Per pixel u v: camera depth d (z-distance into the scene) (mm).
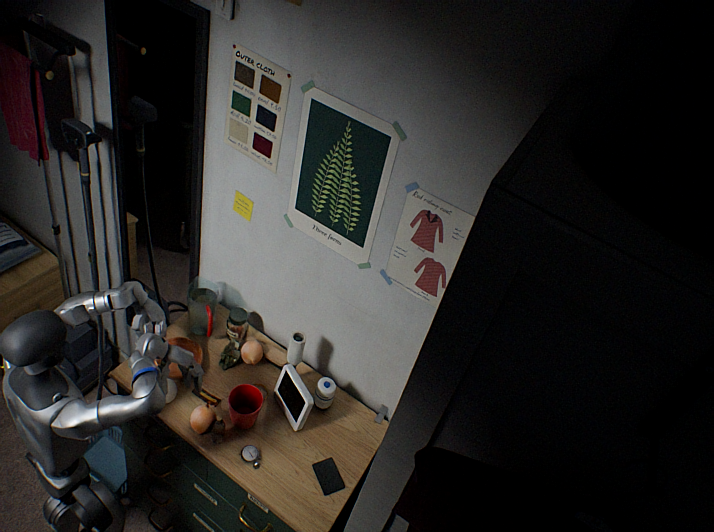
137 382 1250
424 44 1149
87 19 1696
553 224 566
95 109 1882
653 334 558
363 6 1185
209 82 1533
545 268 592
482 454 784
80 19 1714
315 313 1728
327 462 1579
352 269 1556
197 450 1573
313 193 1506
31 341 1137
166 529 1975
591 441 669
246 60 1426
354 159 1380
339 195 1459
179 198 1822
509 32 1046
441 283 1405
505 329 666
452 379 740
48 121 2082
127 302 1483
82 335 2378
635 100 605
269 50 1373
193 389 1656
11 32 1868
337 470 1570
